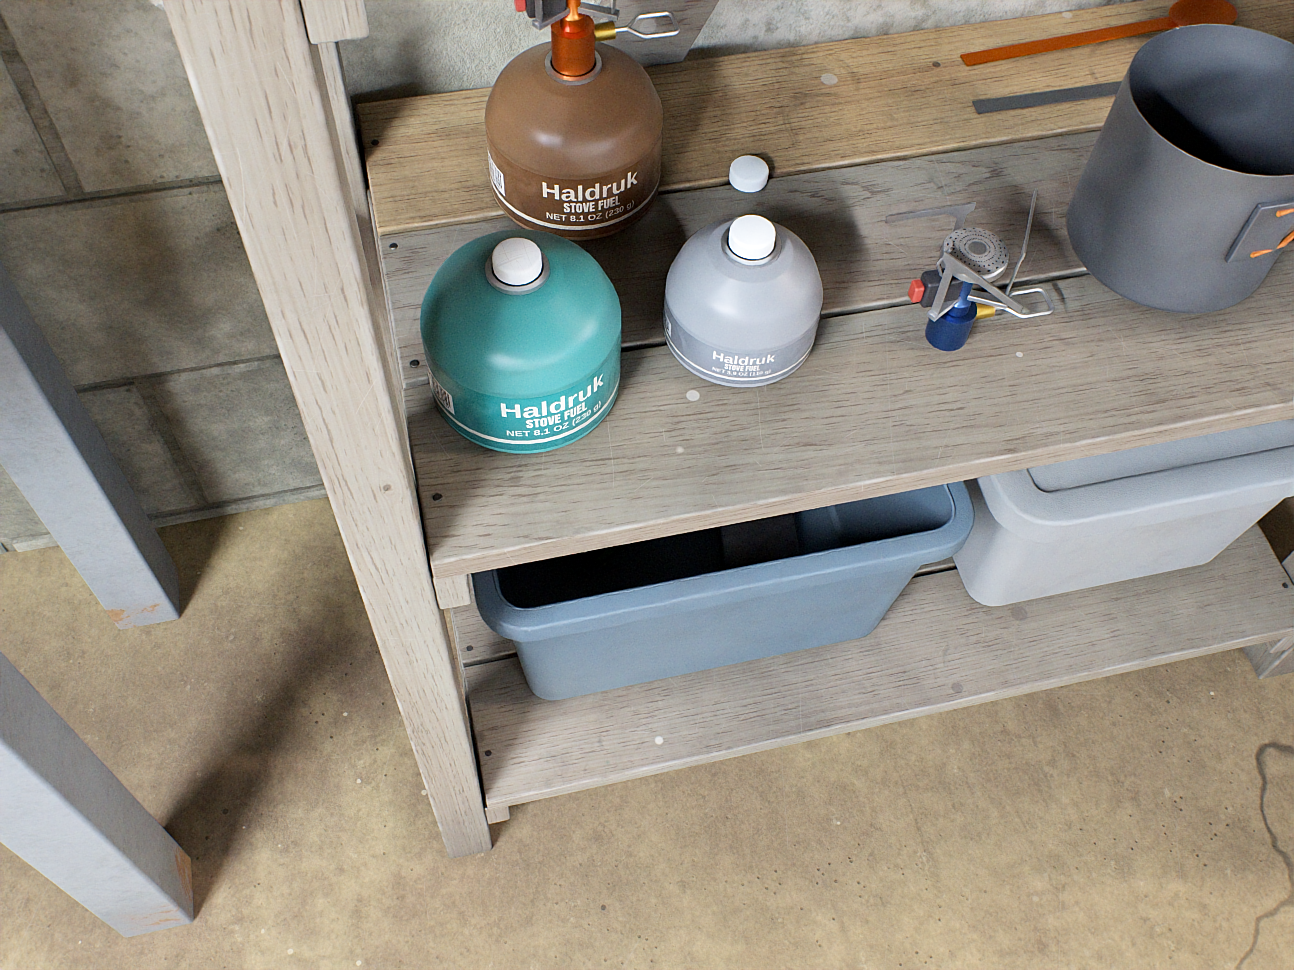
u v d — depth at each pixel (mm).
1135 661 1066
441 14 833
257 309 1019
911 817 1111
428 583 679
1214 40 745
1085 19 921
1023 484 918
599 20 840
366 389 531
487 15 841
